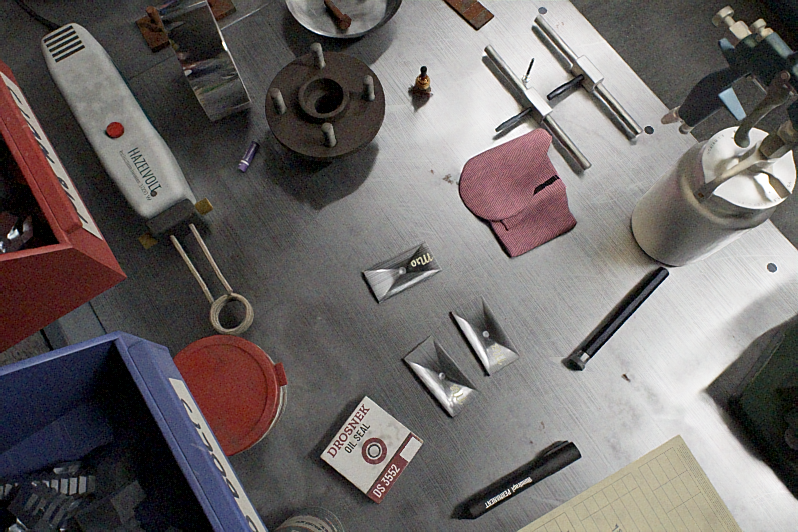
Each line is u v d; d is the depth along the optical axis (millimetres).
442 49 709
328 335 609
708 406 588
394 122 681
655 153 668
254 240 640
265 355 520
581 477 569
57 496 163
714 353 603
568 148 656
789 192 469
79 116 616
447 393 586
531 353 603
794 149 1661
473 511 545
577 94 691
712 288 623
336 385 595
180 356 519
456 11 723
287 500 564
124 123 612
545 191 644
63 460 181
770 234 640
